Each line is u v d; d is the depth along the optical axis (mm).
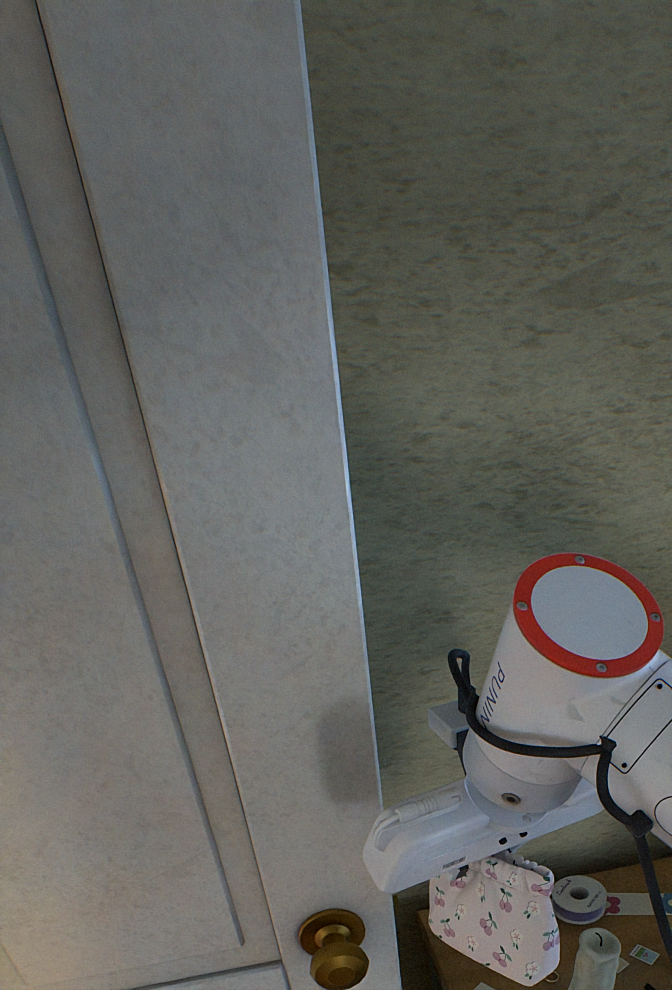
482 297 634
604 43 556
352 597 544
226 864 676
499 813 551
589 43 554
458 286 624
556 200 607
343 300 607
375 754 636
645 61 569
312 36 511
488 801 553
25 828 596
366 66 528
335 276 596
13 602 491
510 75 552
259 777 619
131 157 375
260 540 504
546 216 612
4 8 340
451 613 805
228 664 552
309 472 485
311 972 713
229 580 515
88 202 383
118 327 421
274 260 414
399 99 543
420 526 738
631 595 418
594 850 1105
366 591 763
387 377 650
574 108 574
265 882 692
